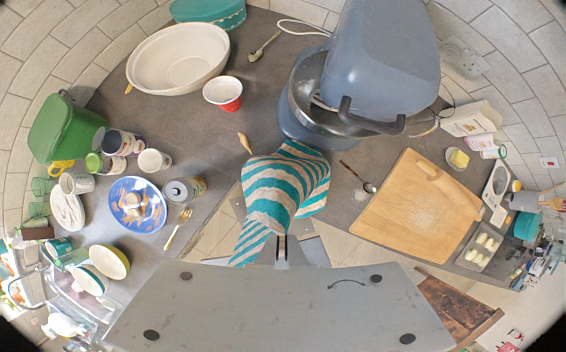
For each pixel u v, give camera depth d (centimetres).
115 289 42.3
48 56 21.3
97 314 41.0
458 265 48.7
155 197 45.0
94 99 46.0
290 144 45.5
